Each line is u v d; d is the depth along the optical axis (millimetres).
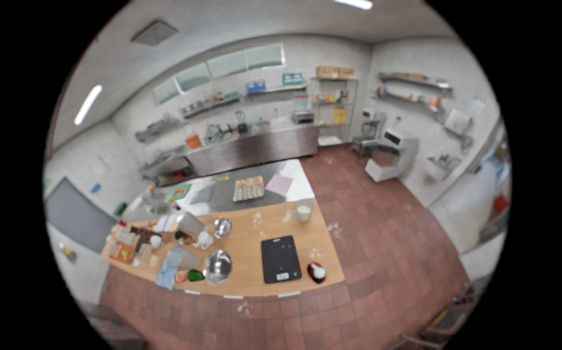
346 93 1930
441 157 879
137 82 1041
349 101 2282
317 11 641
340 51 1479
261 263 605
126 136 1876
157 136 2206
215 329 700
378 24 594
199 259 635
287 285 502
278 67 1731
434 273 607
